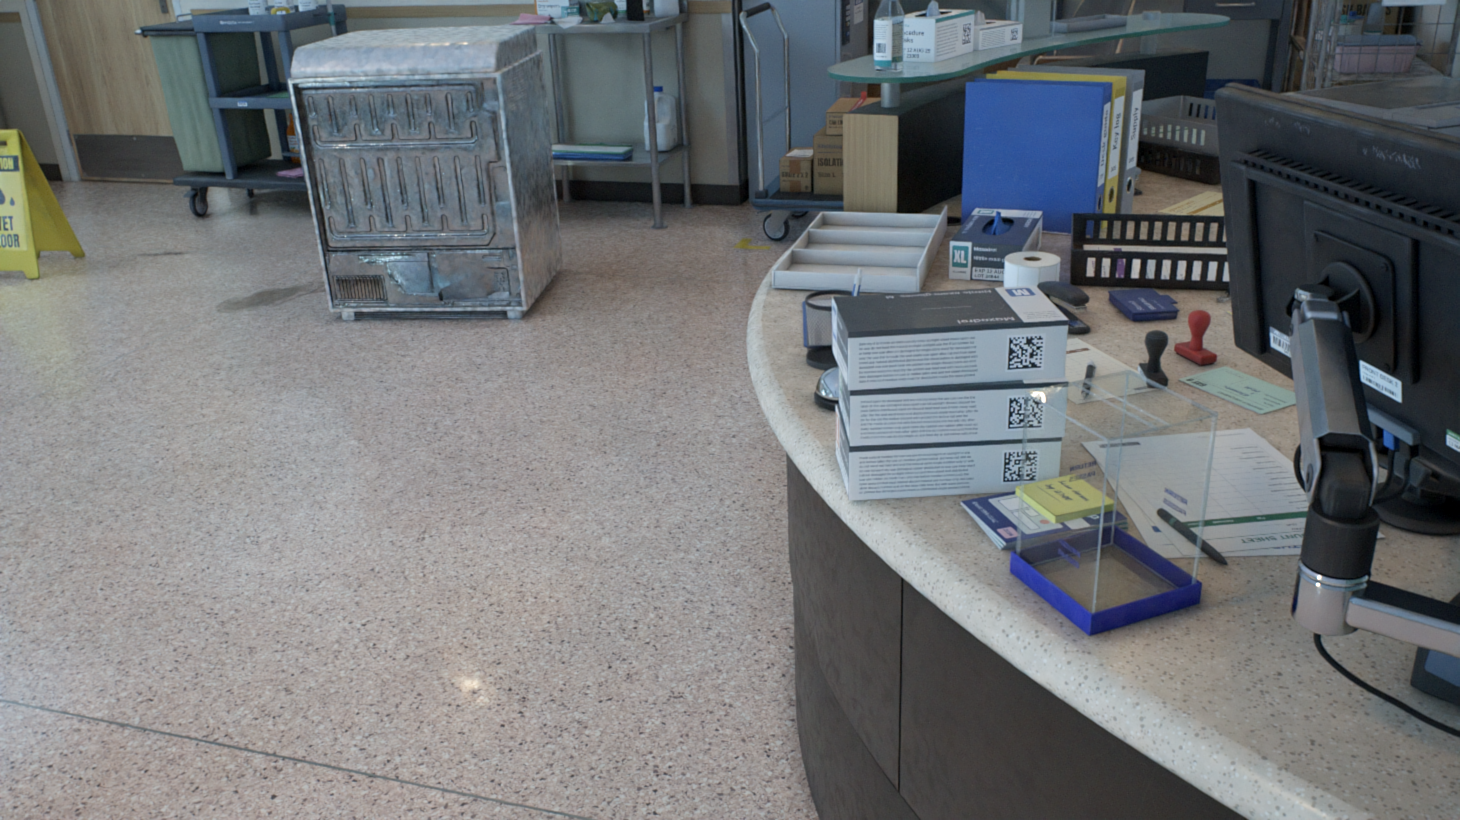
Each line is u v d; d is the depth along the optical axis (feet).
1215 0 19.032
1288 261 4.079
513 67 13.810
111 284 16.603
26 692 7.874
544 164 15.170
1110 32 9.174
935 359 4.303
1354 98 9.198
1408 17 19.088
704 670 7.779
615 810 6.621
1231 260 4.542
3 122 23.223
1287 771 3.063
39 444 11.610
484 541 9.474
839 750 5.838
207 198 21.402
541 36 19.207
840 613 5.433
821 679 6.023
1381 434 3.849
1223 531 4.170
